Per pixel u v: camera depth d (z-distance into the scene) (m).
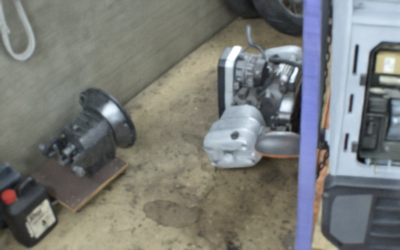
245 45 3.373
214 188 2.581
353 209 1.129
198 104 3.016
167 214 2.494
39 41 2.443
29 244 2.391
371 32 0.939
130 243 2.395
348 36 0.949
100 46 2.751
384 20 0.924
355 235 1.165
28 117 2.560
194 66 3.263
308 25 0.802
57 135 2.549
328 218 1.155
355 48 1.019
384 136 1.055
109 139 2.560
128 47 2.913
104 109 2.533
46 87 2.578
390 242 1.170
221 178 2.621
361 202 1.115
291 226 2.387
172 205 2.529
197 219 2.460
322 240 1.589
